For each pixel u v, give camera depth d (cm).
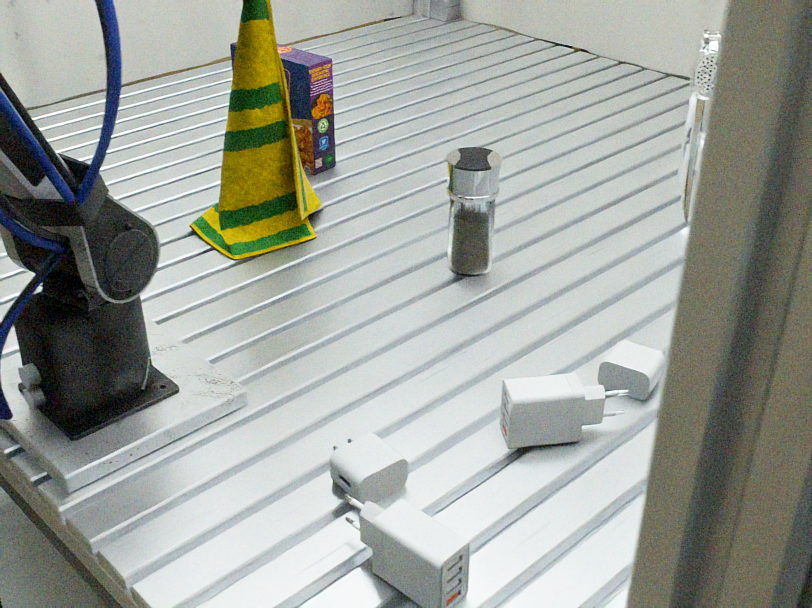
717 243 21.2
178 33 145.9
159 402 75.0
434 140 124.6
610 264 97.8
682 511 24.7
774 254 21.3
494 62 151.9
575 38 158.4
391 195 110.5
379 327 87.0
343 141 124.5
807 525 22.7
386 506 67.6
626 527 65.9
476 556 63.6
